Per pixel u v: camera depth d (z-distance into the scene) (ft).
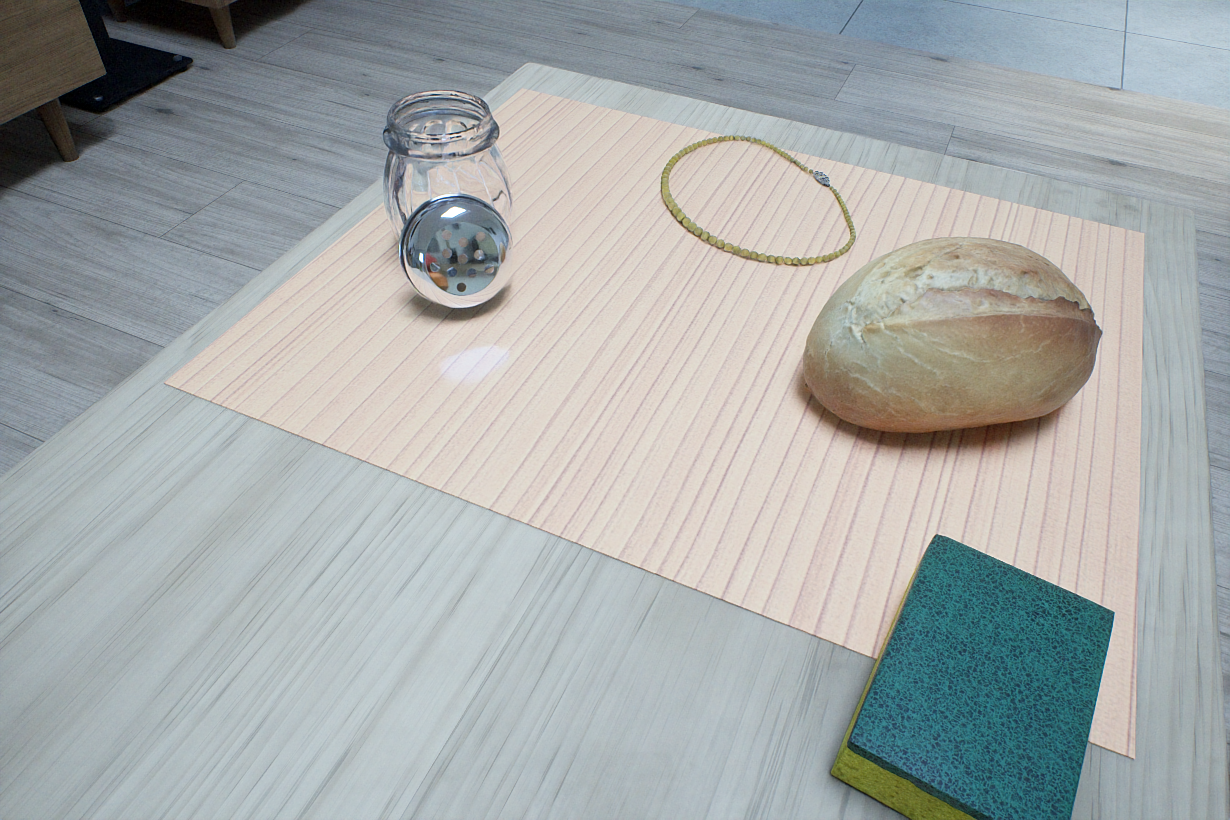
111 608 1.162
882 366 1.312
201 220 4.535
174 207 4.615
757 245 1.808
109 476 1.324
